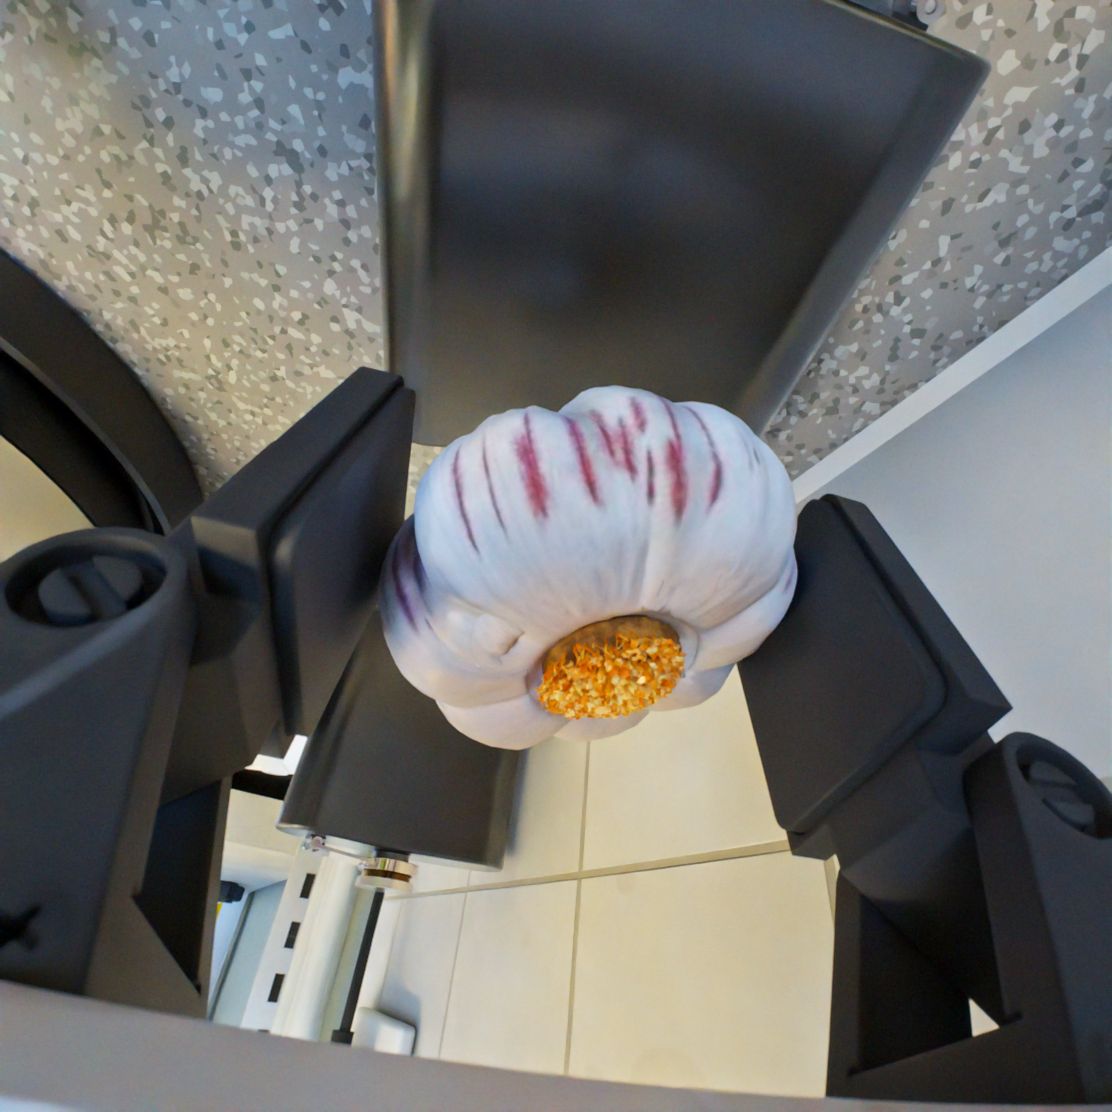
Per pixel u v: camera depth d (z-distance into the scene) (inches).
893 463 5.51
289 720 2.25
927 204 4.08
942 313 4.75
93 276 5.21
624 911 6.38
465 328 4.30
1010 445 4.48
